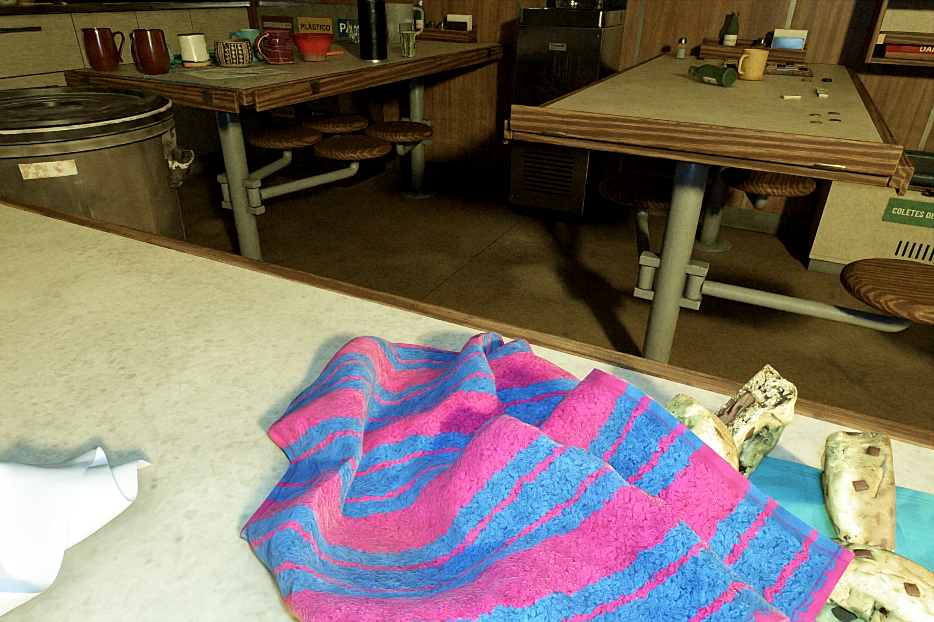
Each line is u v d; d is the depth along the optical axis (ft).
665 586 0.813
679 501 0.884
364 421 1.263
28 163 4.077
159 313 1.719
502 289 7.454
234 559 0.994
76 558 0.989
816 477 1.181
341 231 9.082
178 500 1.104
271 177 11.502
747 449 1.099
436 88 10.773
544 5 9.370
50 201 4.237
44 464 1.081
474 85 10.433
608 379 0.978
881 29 7.664
